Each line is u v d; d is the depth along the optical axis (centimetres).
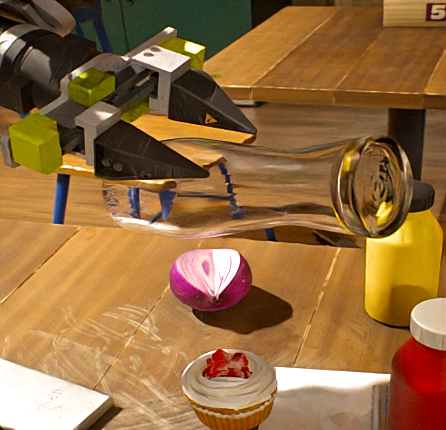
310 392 57.6
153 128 192.7
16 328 67.9
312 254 76.7
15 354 64.3
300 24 171.1
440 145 275.5
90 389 57.9
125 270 76.0
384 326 64.8
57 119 43.7
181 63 46.7
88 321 68.2
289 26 170.0
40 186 263.6
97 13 190.5
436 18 160.3
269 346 63.2
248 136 183.7
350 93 125.2
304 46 152.9
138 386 59.5
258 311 68.0
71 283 74.4
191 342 64.4
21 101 45.1
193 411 56.5
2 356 64.2
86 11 187.6
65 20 48.2
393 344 62.4
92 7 51.5
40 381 59.1
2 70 45.4
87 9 187.7
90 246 81.1
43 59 44.7
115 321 67.9
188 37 316.3
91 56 44.9
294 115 314.9
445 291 69.1
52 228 85.5
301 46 153.1
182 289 65.3
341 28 165.2
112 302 70.8
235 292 65.3
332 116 310.9
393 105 124.0
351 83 128.4
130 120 48.4
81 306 70.5
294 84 129.8
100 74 43.5
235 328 65.8
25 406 56.5
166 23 315.6
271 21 175.8
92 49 46.0
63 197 183.2
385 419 54.4
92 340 65.5
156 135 187.9
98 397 56.9
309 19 175.2
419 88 123.7
